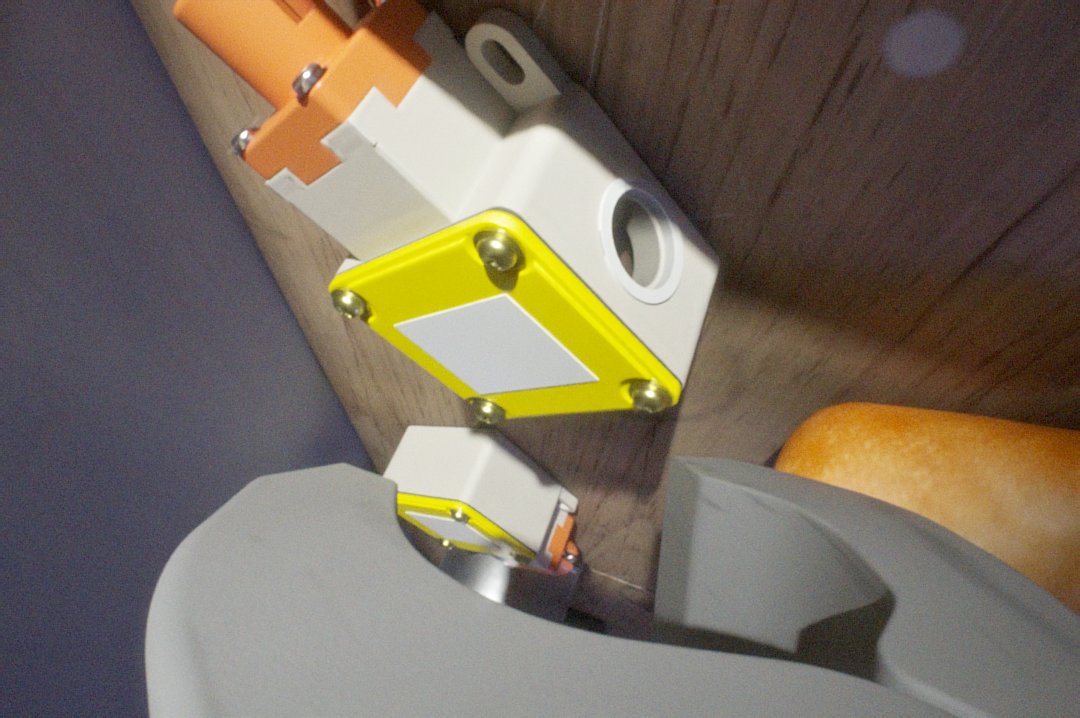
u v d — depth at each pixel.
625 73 0.121
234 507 0.086
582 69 0.123
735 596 0.099
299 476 0.105
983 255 0.126
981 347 0.146
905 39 0.098
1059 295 0.127
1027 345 0.141
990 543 0.138
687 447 0.240
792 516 0.088
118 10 0.151
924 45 0.098
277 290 0.255
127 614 0.228
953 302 0.138
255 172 0.190
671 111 0.124
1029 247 0.120
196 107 0.174
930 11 0.094
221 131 0.179
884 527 0.080
